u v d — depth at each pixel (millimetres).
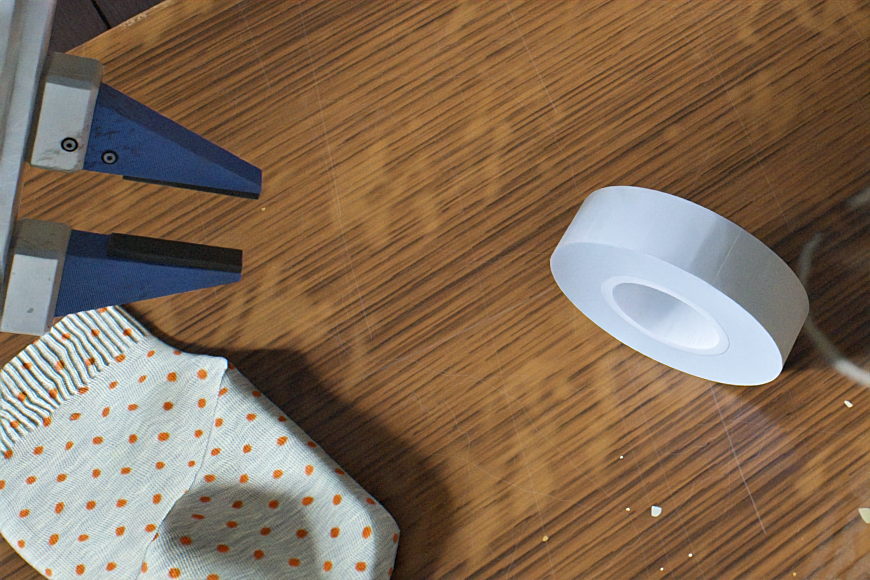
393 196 483
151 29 529
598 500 420
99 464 431
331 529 410
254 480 421
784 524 413
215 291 466
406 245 472
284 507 415
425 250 471
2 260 343
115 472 430
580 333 451
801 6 519
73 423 439
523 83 506
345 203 482
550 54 513
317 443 435
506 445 431
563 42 516
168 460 432
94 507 425
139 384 443
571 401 438
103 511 424
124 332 457
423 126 498
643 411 435
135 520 422
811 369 440
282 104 507
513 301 458
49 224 355
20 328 348
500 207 478
